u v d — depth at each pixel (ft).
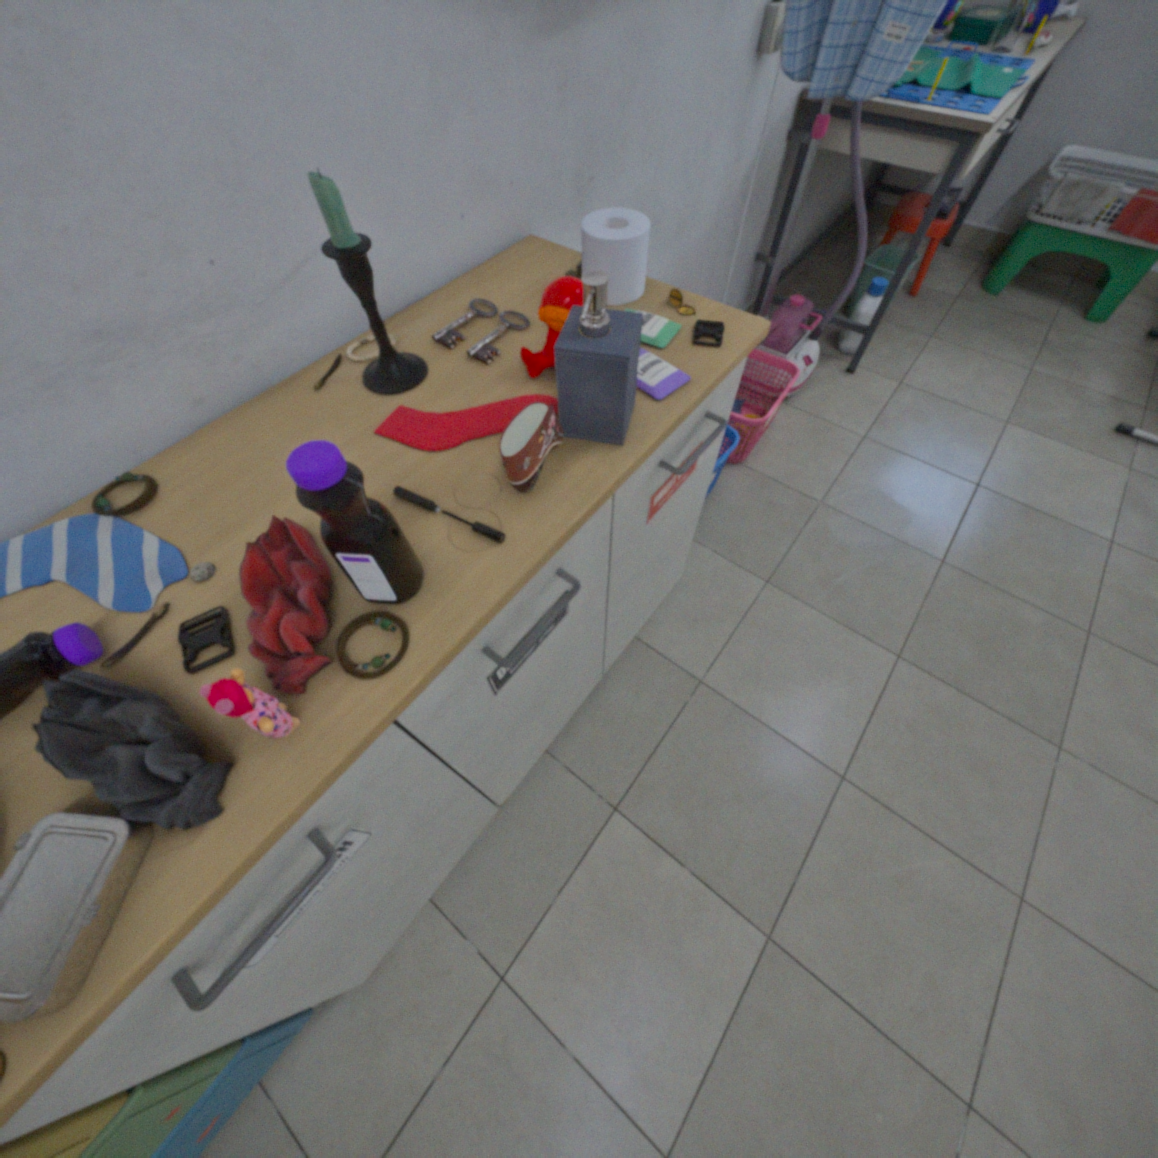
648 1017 3.206
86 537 1.866
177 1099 2.144
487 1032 3.183
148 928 1.214
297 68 1.883
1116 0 6.156
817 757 4.053
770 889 3.569
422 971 3.356
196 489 2.008
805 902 3.523
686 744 4.130
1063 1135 2.889
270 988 1.995
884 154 5.147
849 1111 2.959
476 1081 3.061
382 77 2.117
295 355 2.426
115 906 1.223
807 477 5.726
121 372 1.931
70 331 1.760
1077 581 4.903
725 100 4.162
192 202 1.841
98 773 1.283
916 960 3.335
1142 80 6.419
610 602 3.115
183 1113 2.269
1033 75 5.110
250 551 1.578
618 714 4.278
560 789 3.961
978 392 6.475
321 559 1.692
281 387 2.356
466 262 2.939
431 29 2.171
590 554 2.365
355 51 1.997
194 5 1.602
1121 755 4.015
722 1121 2.947
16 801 1.379
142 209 1.747
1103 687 4.321
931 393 6.483
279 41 1.805
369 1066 3.107
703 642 4.629
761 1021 3.185
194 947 1.417
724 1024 3.181
